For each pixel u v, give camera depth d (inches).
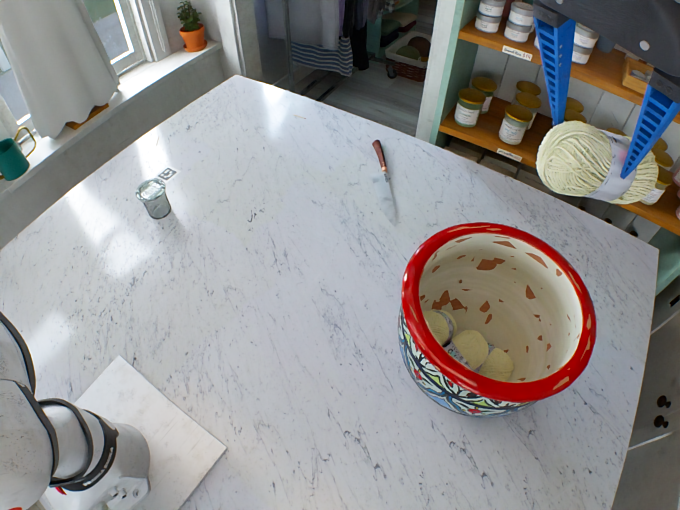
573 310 21.93
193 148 45.68
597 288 34.06
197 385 28.74
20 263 35.34
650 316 32.12
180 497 23.54
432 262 24.43
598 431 26.23
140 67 65.57
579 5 7.35
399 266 35.51
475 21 38.23
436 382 21.25
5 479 11.39
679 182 40.11
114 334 31.06
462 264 27.55
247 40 69.51
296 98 52.10
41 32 42.03
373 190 41.31
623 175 11.15
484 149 51.86
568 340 21.77
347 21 75.79
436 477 24.94
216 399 28.14
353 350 30.67
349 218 38.92
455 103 48.74
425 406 27.98
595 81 32.24
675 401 32.18
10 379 14.23
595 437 25.98
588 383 28.61
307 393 28.58
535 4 8.81
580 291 21.67
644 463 32.47
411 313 20.92
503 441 26.26
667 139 40.27
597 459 24.97
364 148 45.52
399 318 24.45
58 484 17.63
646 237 50.90
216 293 33.67
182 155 44.92
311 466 25.45
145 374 29.09
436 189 41.53
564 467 24.84
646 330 31.26
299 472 25.19
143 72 64.32
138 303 32.92
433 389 21.92
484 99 42.72
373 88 108.18
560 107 11.90
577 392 28.21
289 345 30.88
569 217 39.44
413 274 22.34
